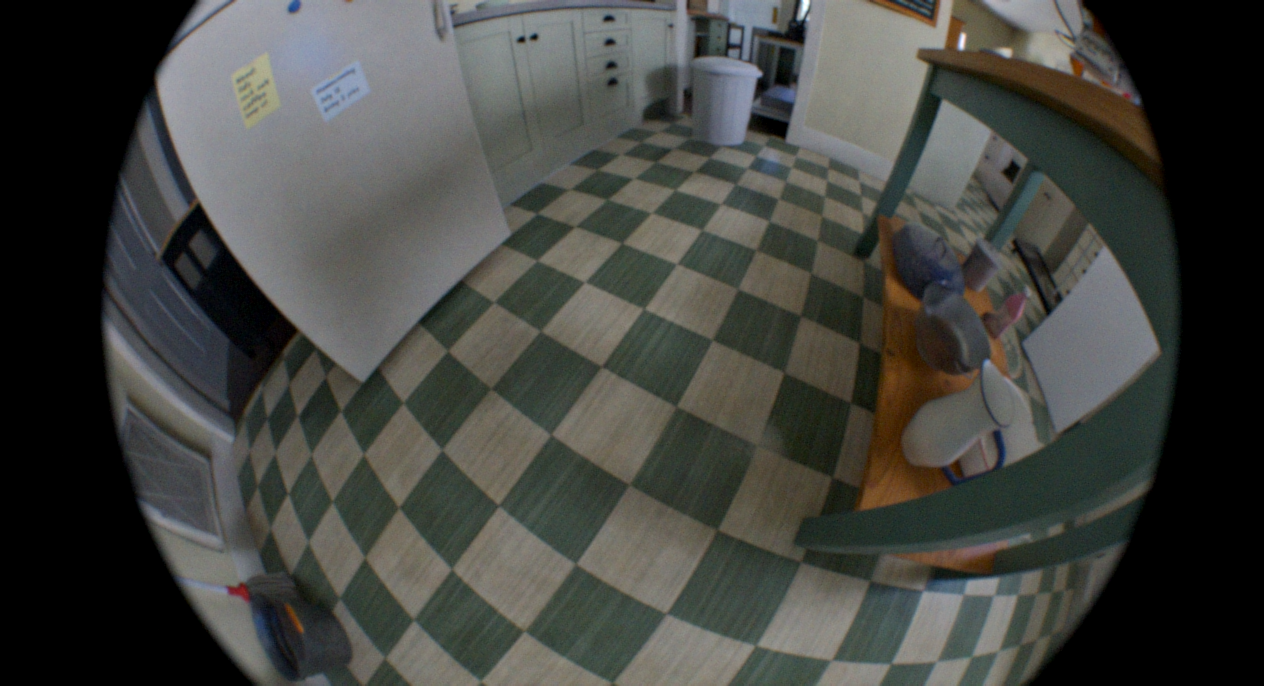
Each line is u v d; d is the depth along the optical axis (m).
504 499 0.604
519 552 0.525
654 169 1.535
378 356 0.765
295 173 0.354
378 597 0.359
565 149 1.532
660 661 0.363
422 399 0.755
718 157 1.646
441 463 0.644
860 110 1.423
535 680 0.308
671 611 0.447
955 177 1.320
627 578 0.500
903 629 0.284
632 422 0.736
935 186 1.477
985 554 0.223
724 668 0.338
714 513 0.590
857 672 0.242
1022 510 0.080
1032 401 0.577
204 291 0.374
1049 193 0.865
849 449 0.651
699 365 0.832
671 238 1.167
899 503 0.283
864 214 1.331
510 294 1.005
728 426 0.722
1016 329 0.826
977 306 0.658
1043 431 0.472
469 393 0.777
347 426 0.667
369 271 0.658
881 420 0.485
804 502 0.583
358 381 0.773
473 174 0.863
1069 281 0.677
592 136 1.668
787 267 1.068
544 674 0.324
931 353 0.500
